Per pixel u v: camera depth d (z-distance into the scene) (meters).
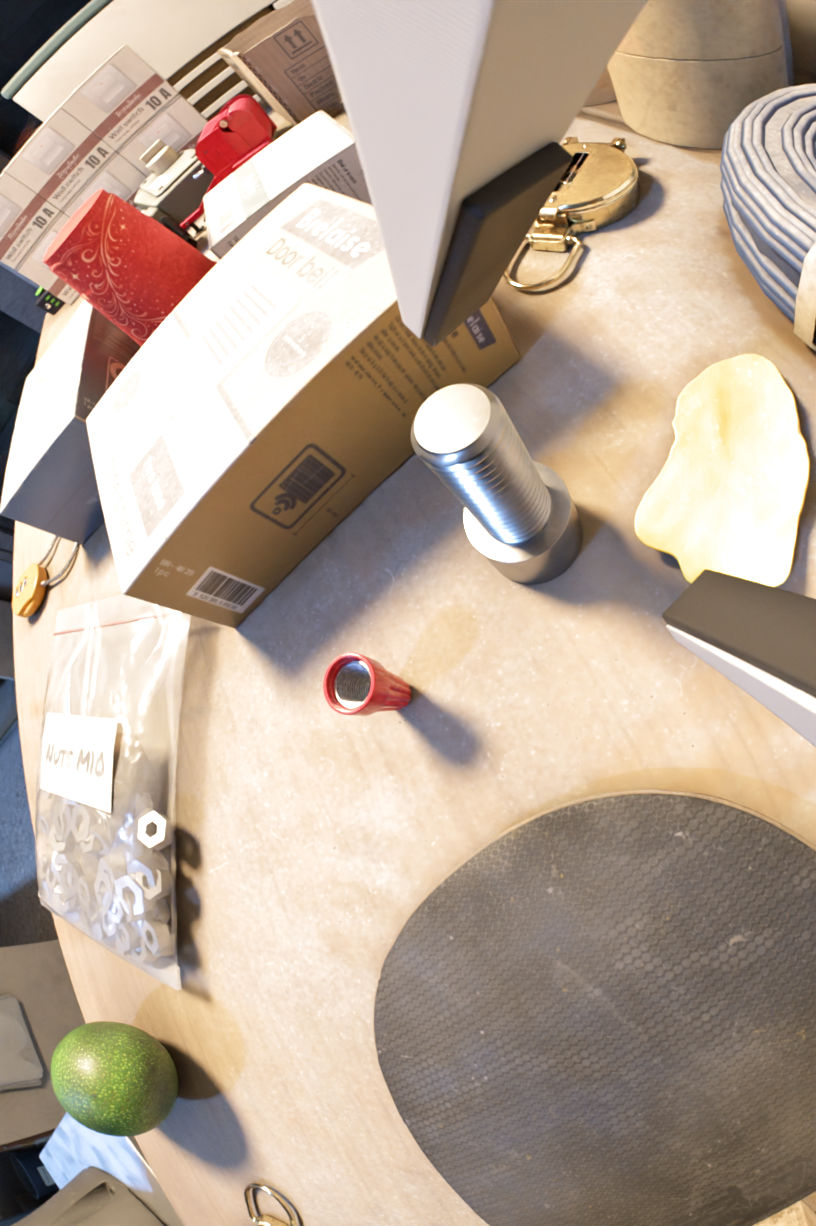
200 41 0.350
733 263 0.135
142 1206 0.264
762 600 0.051
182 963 0.185
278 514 0.169
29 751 0.278
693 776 0.119
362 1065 0.140
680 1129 0.083
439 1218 0.110
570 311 0.163
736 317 0.133
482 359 0.160
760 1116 0.074
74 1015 1.126
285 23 0.316
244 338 0.157
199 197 0.338
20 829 1.733
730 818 0.104
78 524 0.271
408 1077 0.124
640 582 0.136
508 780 0.142
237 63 0.290
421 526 0.173
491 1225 0.094
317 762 0.173
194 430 0.157
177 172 0.319
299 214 0.166
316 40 0.230
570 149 0.161
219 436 0.149
